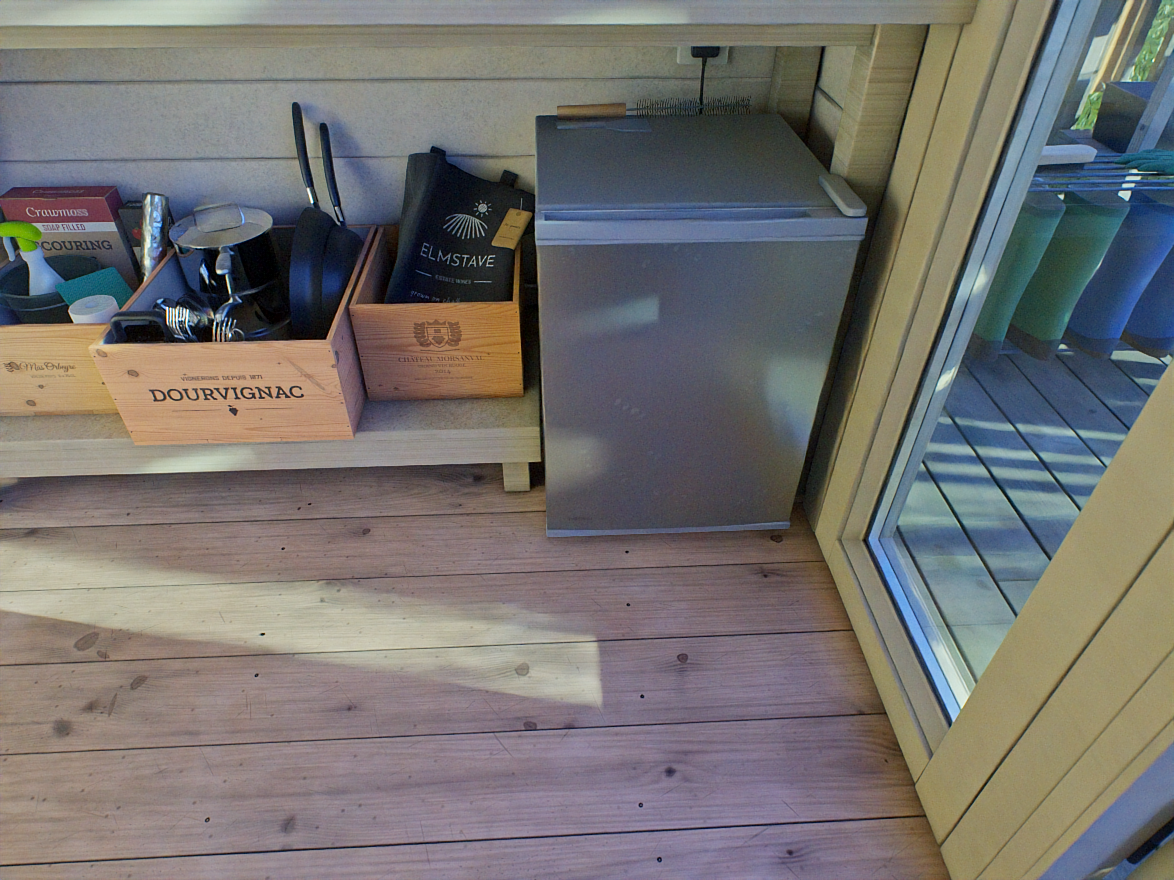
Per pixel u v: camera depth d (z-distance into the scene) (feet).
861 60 3.304
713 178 3.600
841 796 3.354
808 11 2.718
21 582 4.252
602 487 4.183
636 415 3.867
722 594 4.230
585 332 3.541
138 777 3.391
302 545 4.490
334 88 4.547
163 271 4.555
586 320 3.499
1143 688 2.048
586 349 3.601
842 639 4.003
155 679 3.781
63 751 3.487
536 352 5.036
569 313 3.475
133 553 4.429
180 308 3.828
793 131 4.171
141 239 4.664
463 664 3.865
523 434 4.443
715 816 3.281
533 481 4.940
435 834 3.212
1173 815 2.353
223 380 4.006
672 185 3.525
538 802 3.321
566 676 3.816
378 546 4.490
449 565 4.379
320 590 4.227
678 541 4.542
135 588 4.225
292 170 4.846
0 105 4.502
